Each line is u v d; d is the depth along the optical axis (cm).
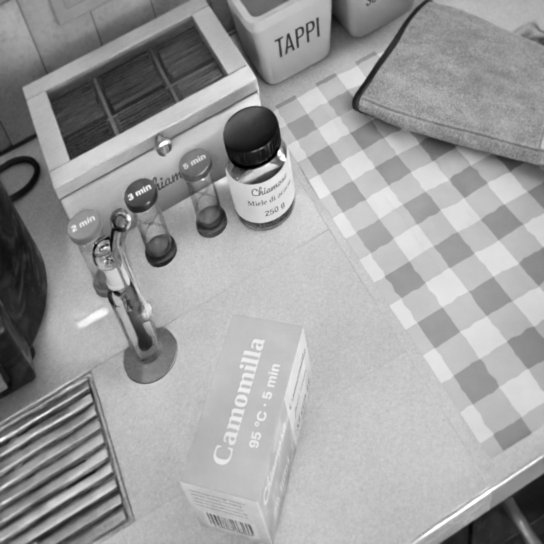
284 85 89.3
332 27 93.7
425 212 73.7
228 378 59.5
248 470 54.8
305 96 87.2
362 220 75.2
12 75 87.1
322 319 69.6
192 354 70.3
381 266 71.5
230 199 80.5
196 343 70.9
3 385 65.7
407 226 73.2
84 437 67.8
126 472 64.8
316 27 86.7
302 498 60.4
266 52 85.7
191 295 74.3
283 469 59.4
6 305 67.9
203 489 54.9
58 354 73.4
